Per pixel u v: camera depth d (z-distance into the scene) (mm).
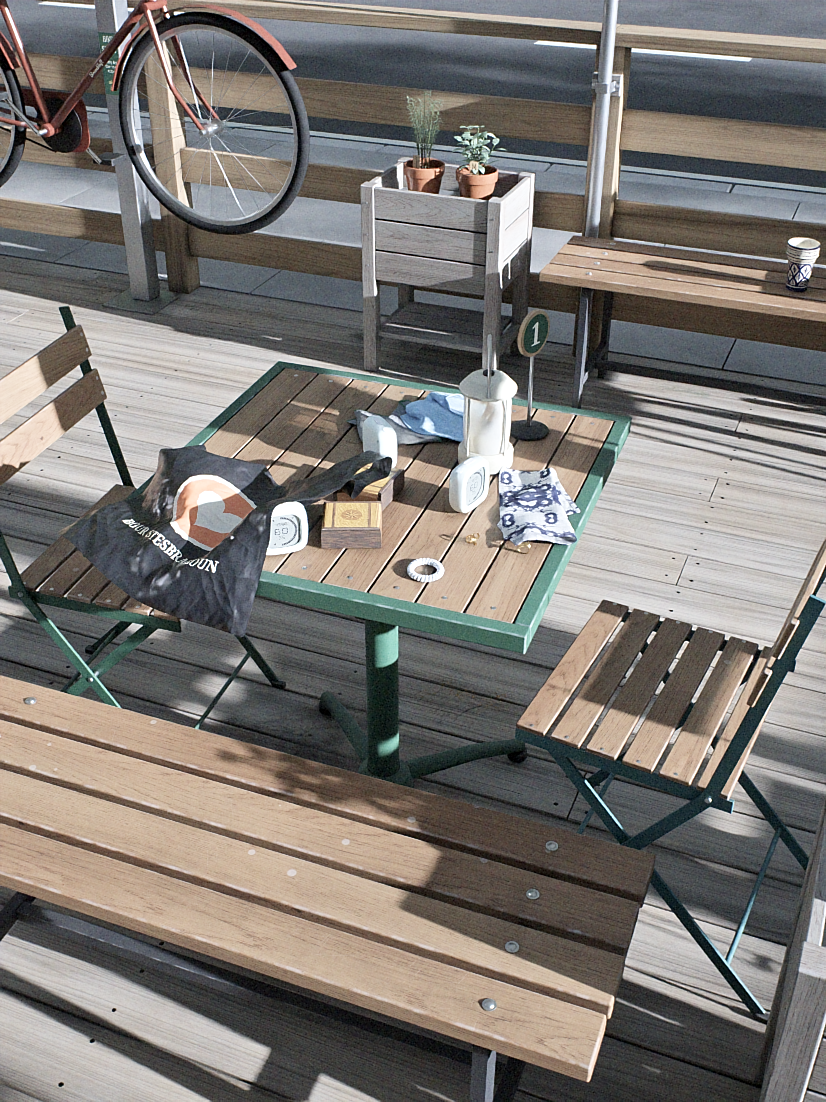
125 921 1635
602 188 3892
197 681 2754
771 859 2316
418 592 1754
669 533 3278
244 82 4206
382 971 1552
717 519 3339
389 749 2337
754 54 3509
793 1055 1429
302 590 1761
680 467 3580
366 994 1525
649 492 3459
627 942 1592
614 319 4137
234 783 1848
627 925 1614
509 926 1612
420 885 1671
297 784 1832
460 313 4190
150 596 1803
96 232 4759
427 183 3840
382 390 2307
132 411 3873
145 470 3566
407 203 3771
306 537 1827
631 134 3806
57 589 2242
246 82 4203
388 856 1713
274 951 1577
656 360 4206
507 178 3938
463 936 1598
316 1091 1913
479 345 3966
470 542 1861
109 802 1800
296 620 2948
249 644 2695
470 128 3763
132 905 1639
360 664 2815
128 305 4587
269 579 1778
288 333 4392
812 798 2451
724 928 2180
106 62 3914
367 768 2390
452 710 2672
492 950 1580
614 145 3809
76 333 2388
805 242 3487
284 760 1875
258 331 4407
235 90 4234
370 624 2181
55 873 1686
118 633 2774
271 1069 1944
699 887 2259
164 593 1793
